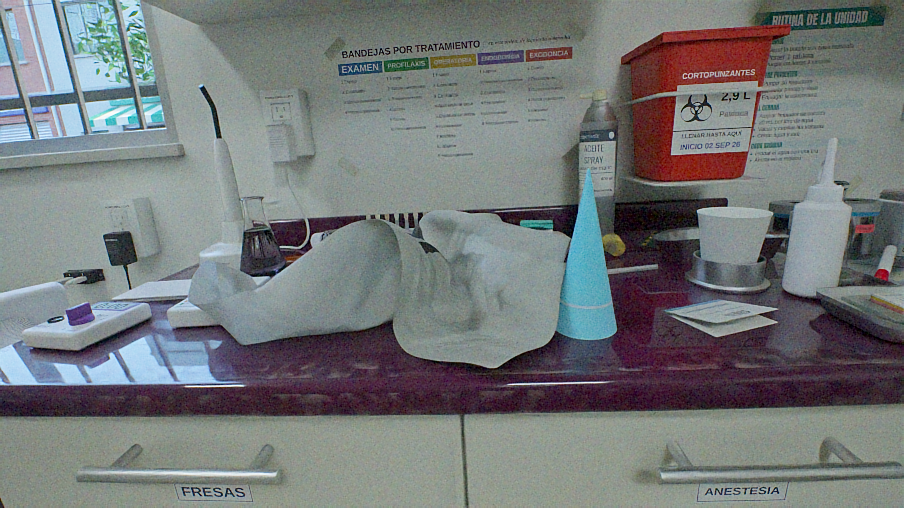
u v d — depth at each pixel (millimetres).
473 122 746
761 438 327
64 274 851
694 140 590
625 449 336
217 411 321
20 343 415
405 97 742
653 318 386
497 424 337
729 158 595
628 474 343
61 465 378
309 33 724
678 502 347
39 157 792
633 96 682
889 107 698
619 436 334
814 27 673
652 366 306
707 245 450
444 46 716
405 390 306
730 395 291
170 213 827
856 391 285
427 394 305
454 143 758
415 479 357
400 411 310
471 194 781
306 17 717
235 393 315
